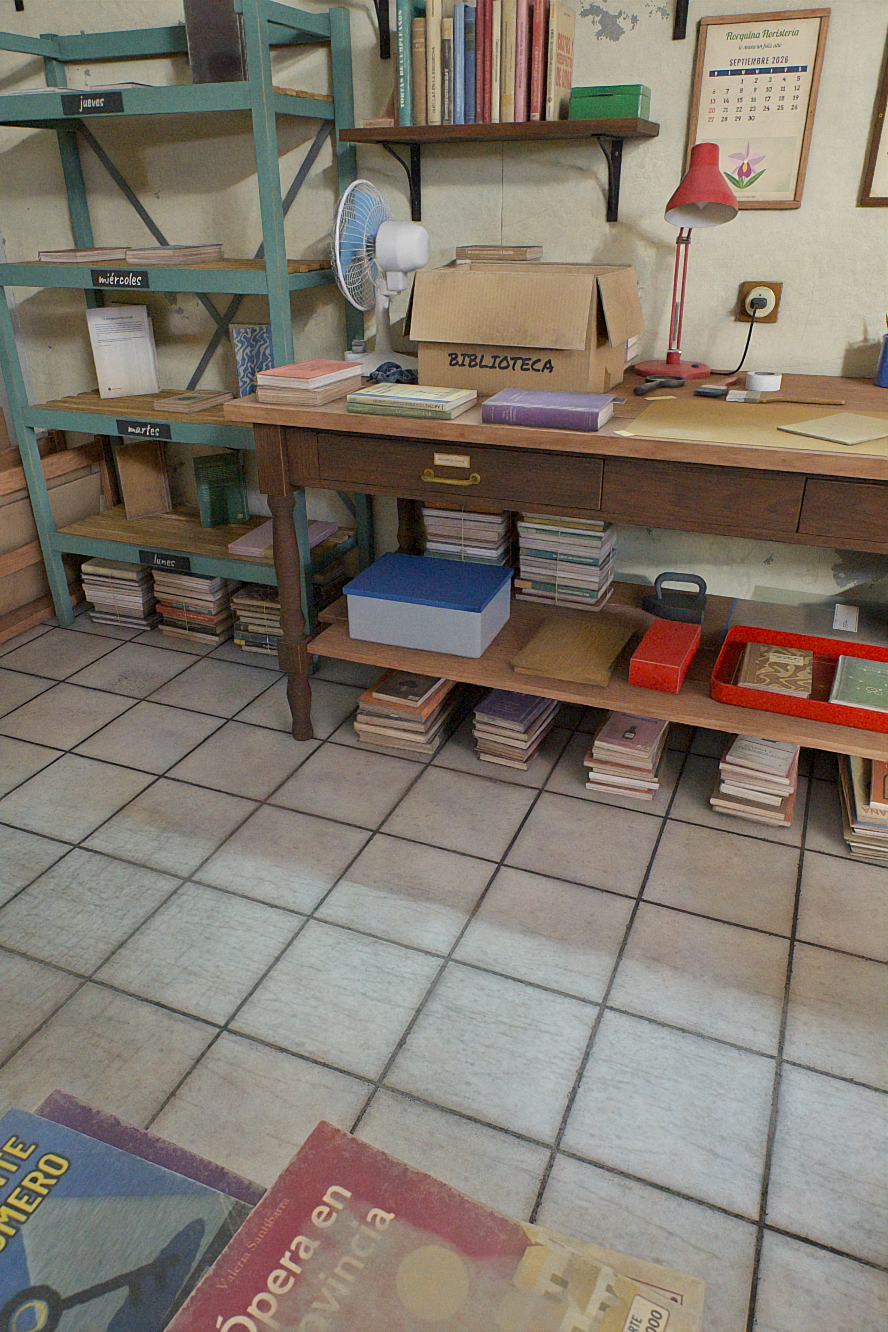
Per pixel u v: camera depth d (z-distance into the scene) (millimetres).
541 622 2280
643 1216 1224
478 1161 1296
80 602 3087
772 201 2021
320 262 2374
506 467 1778
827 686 1965
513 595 2434
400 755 2233
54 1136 625
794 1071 1423
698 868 1851
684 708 1896
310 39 2228
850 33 1858
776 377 1964
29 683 2580
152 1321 522
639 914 1735
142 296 2764
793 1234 1201
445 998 1558
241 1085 1410
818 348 2125
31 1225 571
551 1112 1364
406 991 1573
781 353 2159
